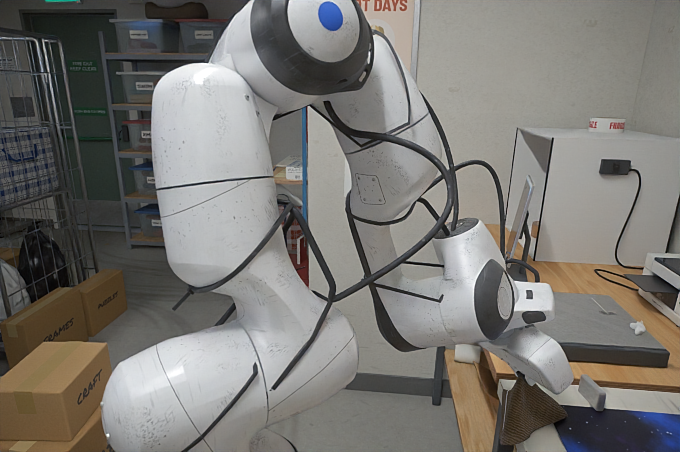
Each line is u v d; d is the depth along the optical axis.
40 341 2.243
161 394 0.365
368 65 0.429
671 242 1.455
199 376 0.380
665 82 1.527
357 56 0.390
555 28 1.667
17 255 2.771
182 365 0.381
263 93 0.423
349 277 2.061
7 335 2.155
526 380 0.737
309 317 0.432
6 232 4.368
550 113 1.756
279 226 0.428
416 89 0.492
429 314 0.581
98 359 1.325
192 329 2.767
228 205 0.381
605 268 1.428
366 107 0.466
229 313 0.561
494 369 0.906
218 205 0.379
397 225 1.961
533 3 1.650
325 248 2.031
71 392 1.193
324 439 1.911
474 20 1.689
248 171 0.391
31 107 2.322
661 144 1.335
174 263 0.397
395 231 1.970
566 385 0.642
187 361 0.385
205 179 0.375
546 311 0.632
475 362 1.741
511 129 1.790
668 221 1.399
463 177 1.868
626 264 1.454
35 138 2.459
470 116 1.793
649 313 1.138
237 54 0.410
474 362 1.736
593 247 1.449
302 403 0.433
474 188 1.876
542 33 1.676
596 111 1.736
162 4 3.911
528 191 1.226
